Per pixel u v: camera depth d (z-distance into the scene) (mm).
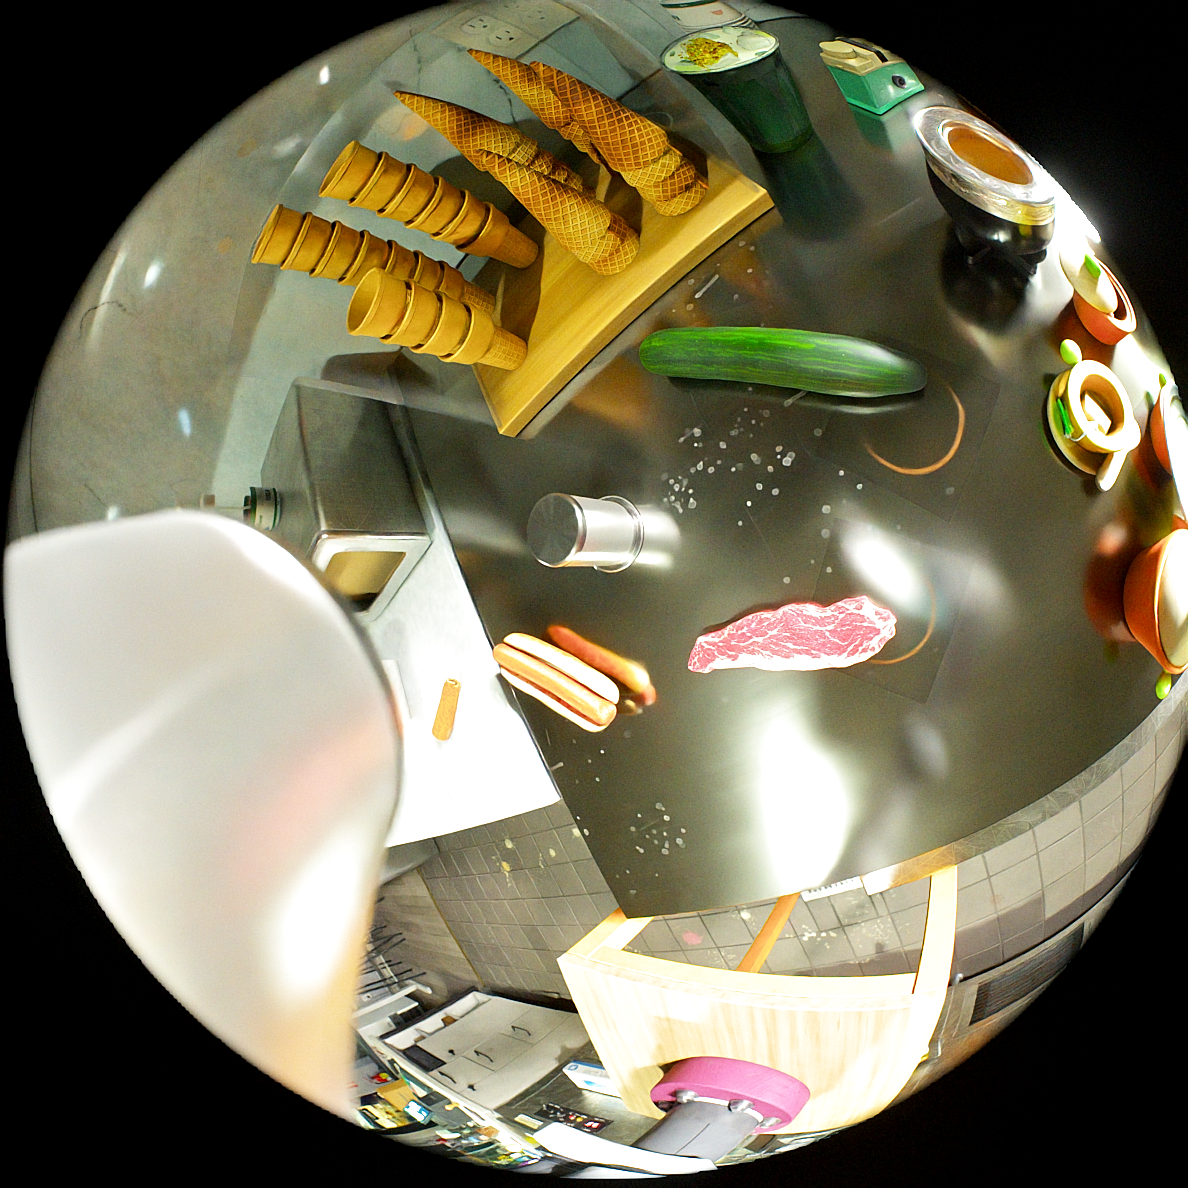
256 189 256
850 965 1001
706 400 318
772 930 745
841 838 267
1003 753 205
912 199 205
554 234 289
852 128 213
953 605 228
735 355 268
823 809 276
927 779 234
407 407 557
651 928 1446
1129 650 149
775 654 287
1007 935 696
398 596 576
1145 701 135
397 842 648
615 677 375
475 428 471
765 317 286
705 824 329
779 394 287
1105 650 163
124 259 184
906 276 223
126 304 242
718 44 152
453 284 368
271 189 269
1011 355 190
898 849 242
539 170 289
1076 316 150
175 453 478
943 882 324
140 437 409
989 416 206
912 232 213
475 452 471
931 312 218
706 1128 184
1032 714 194
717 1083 236
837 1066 207
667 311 332
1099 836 568
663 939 1415
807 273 264
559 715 414
